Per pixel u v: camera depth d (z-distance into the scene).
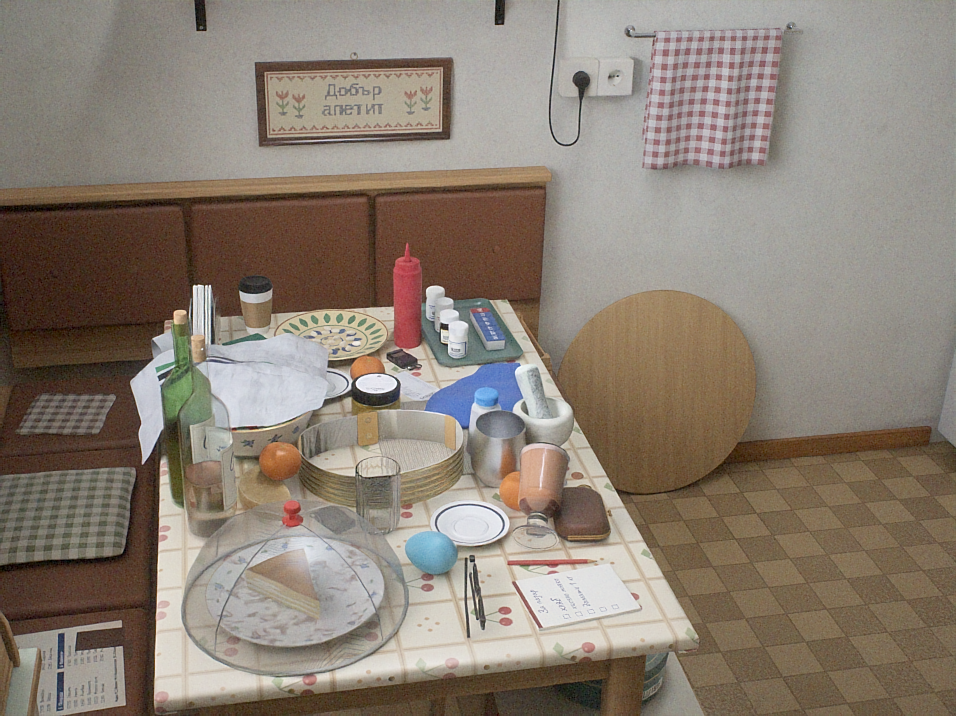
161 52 2.721
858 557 3.094
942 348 3.474
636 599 1.718
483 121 2.931
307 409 1.994
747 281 3.258
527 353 2.392
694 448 3.320
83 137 2.766
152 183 2.807
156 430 2.002
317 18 2.755
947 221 3.299
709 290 3.247
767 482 3.397
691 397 3.285
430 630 1.649
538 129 2.966
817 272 3.288
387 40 2.806
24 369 2.972
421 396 2.227
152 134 2.793
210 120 2.805
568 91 2.898
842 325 3.376
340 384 2.245
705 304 3.233
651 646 1.644
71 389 2.849
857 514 3.266
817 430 3.511
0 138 2.732
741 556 3.087
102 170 2.806
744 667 2.719
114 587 2.199
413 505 1.914
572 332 3.221
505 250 2.998
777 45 2.931
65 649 2.049
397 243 2.936
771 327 3.334
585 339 3.190
